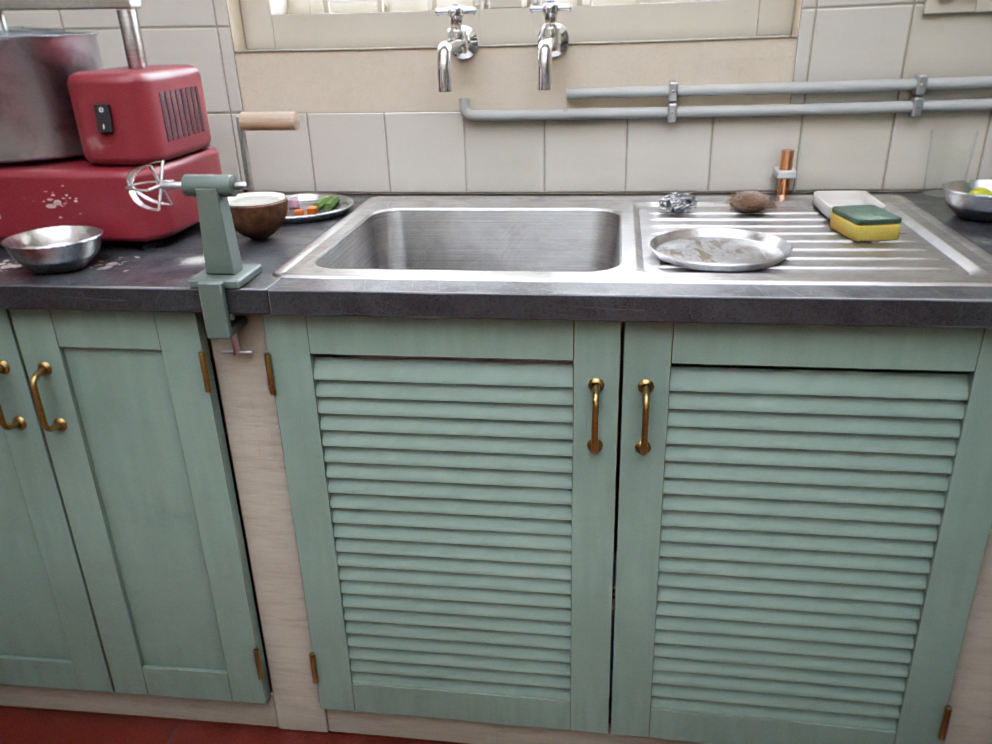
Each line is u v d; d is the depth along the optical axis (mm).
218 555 1277
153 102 1206
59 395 1196
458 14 1383
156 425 1204
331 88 1534
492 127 1518
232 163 1615
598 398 1051
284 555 1286
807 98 1428
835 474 1087
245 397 1179
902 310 956
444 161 1556
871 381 1032
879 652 1188
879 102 1400
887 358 1007
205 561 1285
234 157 1609
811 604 1170
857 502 1094
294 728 1436
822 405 1048
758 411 1061
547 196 1512
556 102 1489
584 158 1518
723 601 1186
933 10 1343
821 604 1169
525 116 1480
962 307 946
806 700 1243
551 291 1016
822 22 1379
